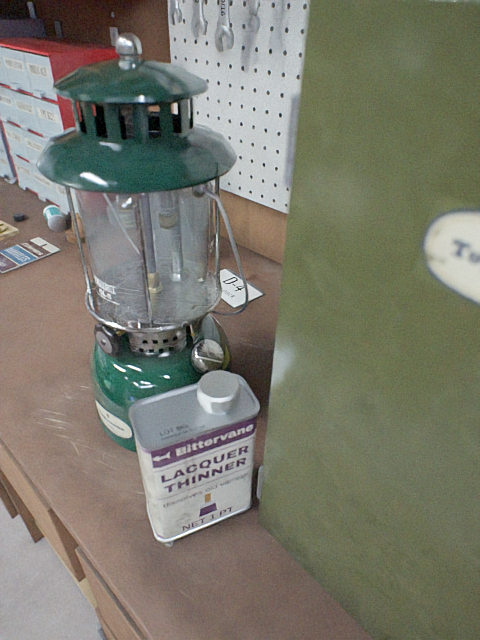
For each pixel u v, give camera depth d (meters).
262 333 0.627
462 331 0.177
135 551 0.381
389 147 0.169
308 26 0.174
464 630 0.250
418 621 0.279
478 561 0.221
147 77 0.289
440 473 0.216
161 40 0.759
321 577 0.353
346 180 0.189
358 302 0.211
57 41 0.892
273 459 0.334
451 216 0.162
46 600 1.171
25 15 1.030
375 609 0.312
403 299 0.192
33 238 0.848
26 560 1.251
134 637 0.367
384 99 0.163
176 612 0.345
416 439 0.219
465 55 0.139
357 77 0.168
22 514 1.198
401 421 0.222
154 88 0.285
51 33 0.986
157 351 0.418
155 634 0.333
